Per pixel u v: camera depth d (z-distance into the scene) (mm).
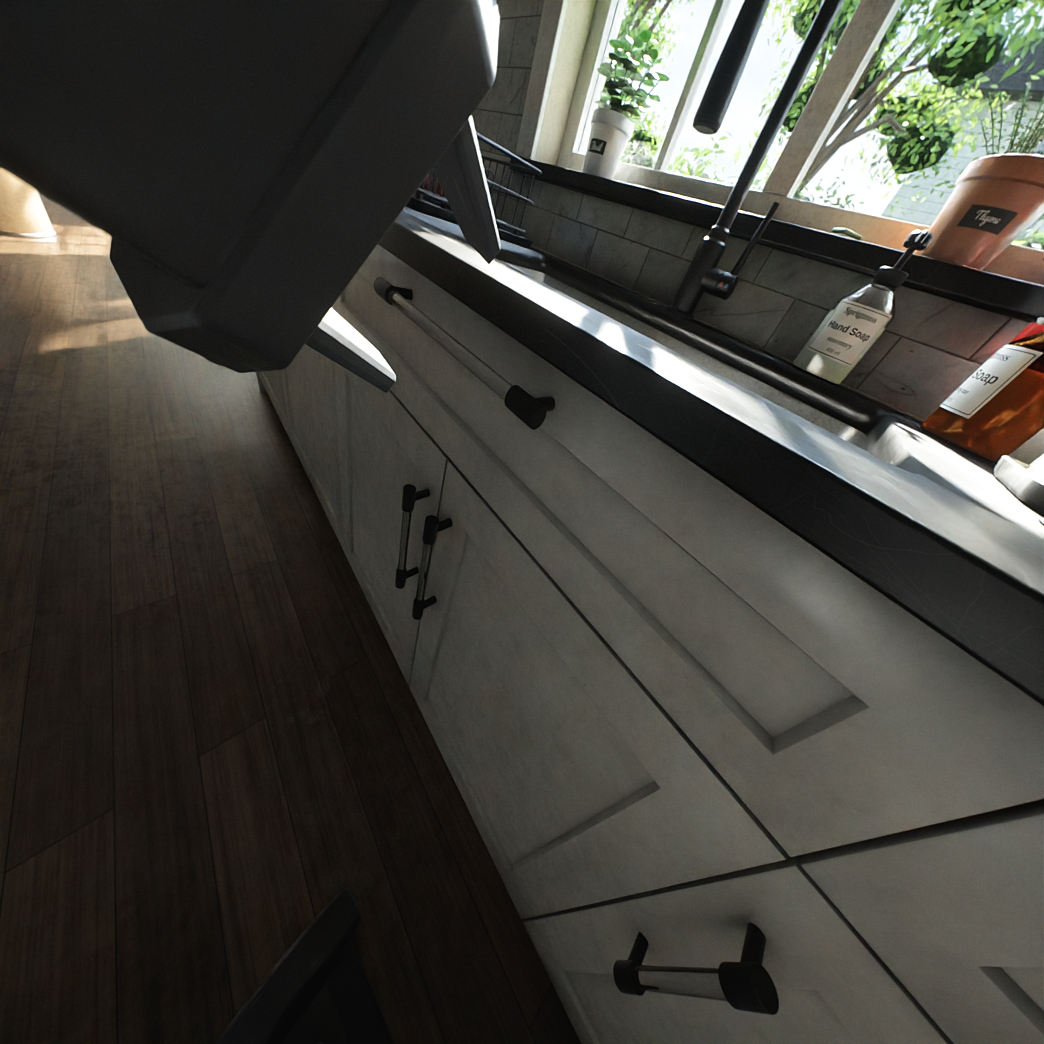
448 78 76
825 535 153
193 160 60
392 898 633
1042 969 151
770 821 223
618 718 306
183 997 506
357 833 681
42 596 812
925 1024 183
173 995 505
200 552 1003
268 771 708
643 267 738
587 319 262
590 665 318
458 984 586
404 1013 550
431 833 712
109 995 491
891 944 186
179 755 687
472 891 670
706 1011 312
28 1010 467
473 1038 552
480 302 292
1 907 515
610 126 724
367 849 669
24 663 718
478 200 117
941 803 160
